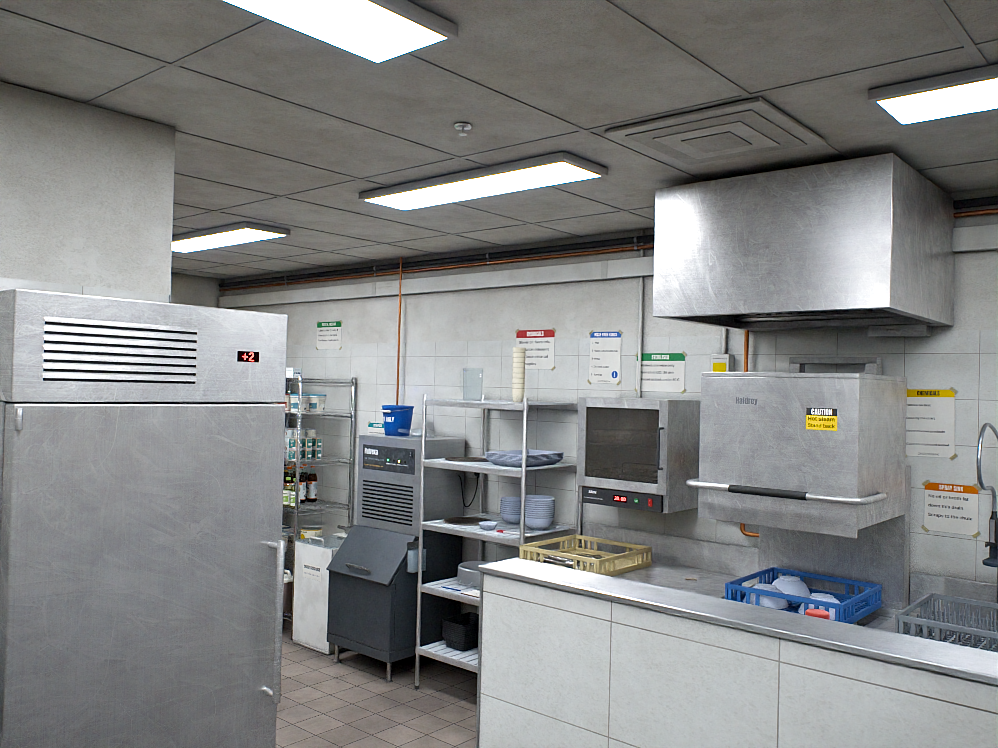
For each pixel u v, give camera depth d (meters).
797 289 3.206
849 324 3.817
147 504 2.157
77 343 2.029
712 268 3.438
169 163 3.001
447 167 3.487
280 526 2.461
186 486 2.237
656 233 3.613
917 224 3.241
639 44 2.198
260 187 3.934
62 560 2.001
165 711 2.199
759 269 3.307
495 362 5.414
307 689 4.949
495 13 2.037
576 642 1.513
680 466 4.259
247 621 2.381
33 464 1.950
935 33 2.086
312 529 6.163
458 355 5.630
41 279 2.682
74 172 2.755
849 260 3.082
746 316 4.136
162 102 2.757
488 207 4.244
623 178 3.593
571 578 1.569
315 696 4.842
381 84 2.540
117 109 2.841
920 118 2.606
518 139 3.067
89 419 2.045
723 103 2.630
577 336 4.998
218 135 3.114
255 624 2.401
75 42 2.280
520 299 5.292
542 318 5.173
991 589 3.527
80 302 2.034
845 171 3.101
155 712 2.179
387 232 5.016
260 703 2.416
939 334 3.720
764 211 3.300
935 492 3.711
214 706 2.306
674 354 4.570
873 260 3.028
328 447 6.508
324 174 3.657
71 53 2.359
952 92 2.378
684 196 3.530
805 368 4.104
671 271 3.561
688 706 1.366
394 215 4.506
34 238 2.665
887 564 3.717
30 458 1.945
